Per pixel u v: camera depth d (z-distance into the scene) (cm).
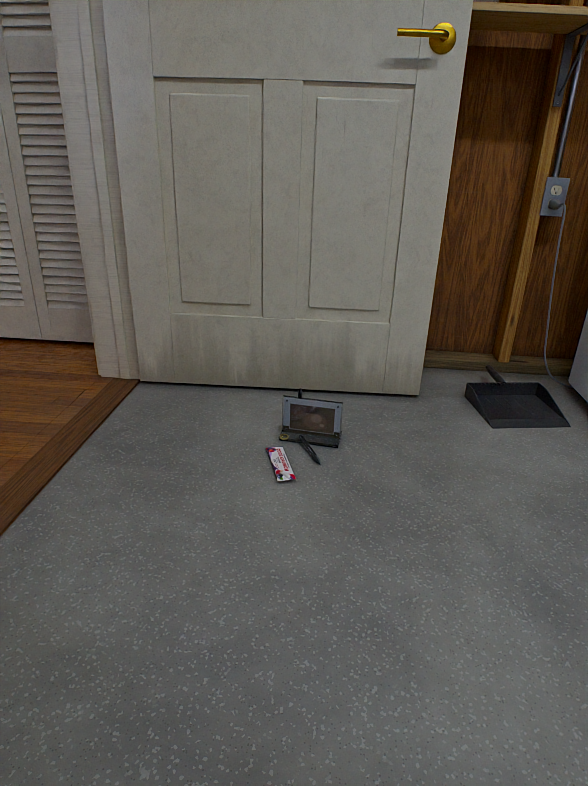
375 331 153.7
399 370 158.6
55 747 64.2
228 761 63.6
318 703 71.1
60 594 86.8
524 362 184.2
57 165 168.7
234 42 123.7
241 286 150.3
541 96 154.8
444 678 75.1
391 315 151.3
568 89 153.4
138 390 161.2
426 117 128.7
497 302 183.1
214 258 147.1
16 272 186.0
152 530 102.5
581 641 81.5
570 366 182.3
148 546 98.3
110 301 158.3
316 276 147.9
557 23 129.7
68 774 61.4
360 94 128.2
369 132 131.2
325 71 125.5
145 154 135.7
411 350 155.6
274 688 72.9
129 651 77.4
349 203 138.9
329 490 116.8
